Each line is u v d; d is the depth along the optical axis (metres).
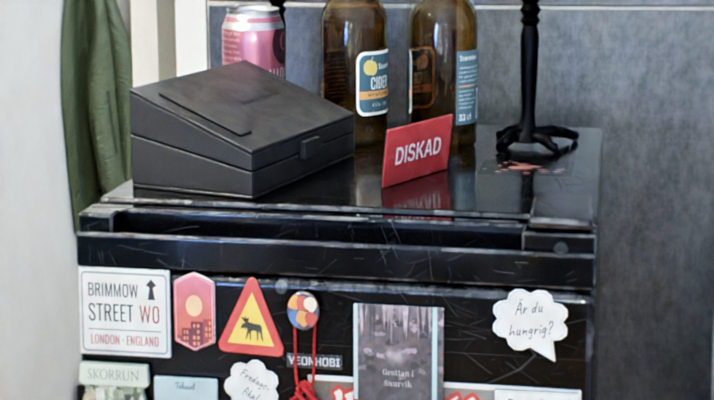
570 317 1.138
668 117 1.639
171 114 1.264
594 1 1.634
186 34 1.725
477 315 1.152
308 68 1.706
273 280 1.181
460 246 1.177
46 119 4.116
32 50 4.008
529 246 1.144
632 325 1.683
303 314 1.167
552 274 1.136
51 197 4.166
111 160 4.296
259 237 1.207
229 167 1.245
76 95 4.299
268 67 1.477
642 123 1.645
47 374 4.176
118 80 4.329
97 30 4.252
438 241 1.179
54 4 4.156
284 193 1.266
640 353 1.686
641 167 1.653
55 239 4.204
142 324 1.202
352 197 1.250
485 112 1.676
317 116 1.374
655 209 1.657
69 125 4.240
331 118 1.382
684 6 1.618
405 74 1.686
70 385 4.355
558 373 1.147
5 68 3.836
